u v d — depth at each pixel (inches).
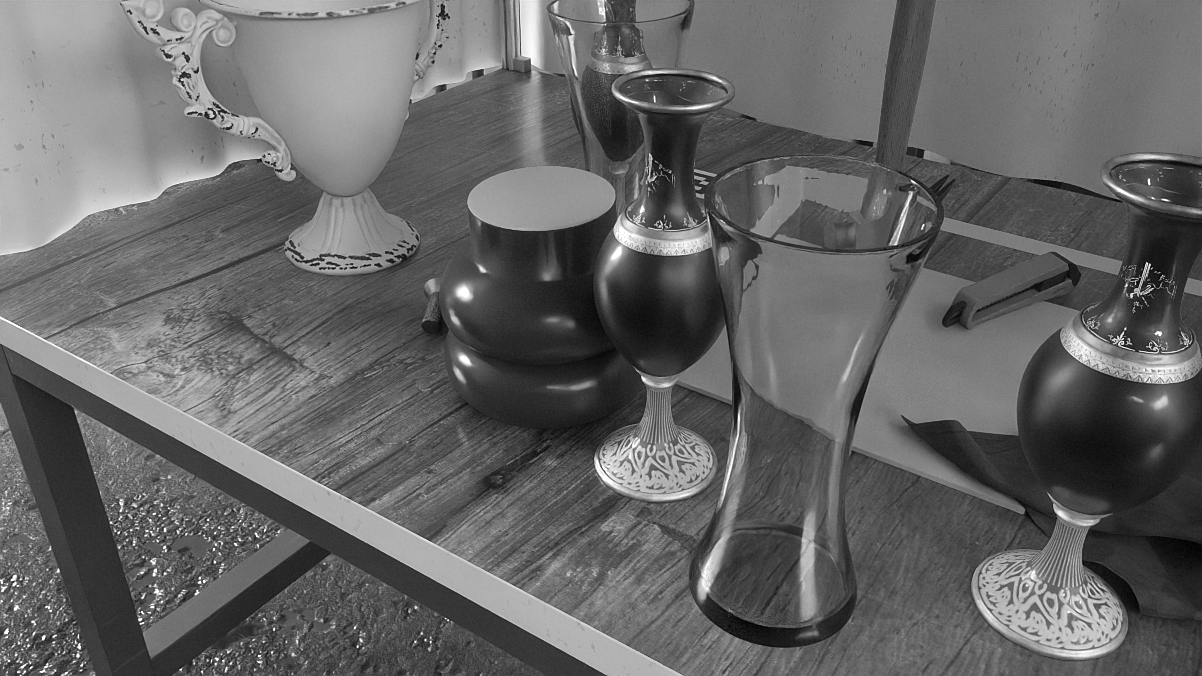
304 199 43.80
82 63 39.90
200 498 70.97
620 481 27.93
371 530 27.70
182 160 44.73
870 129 49.71
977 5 44.69
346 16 32.62
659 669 23.18
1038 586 23.86
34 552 66.55
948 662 23.17
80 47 39.63
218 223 41.76
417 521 26.92
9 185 38.28
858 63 48.41
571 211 28.08
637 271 24.40
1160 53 41.29
